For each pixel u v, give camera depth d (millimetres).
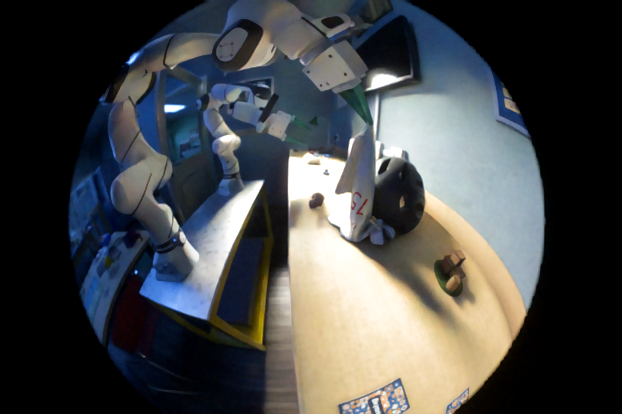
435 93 238
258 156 1685
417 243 296
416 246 288
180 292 304
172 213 323
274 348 714
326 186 581
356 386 89
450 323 120
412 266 241
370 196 289
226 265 442
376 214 332
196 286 336
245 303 763
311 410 65
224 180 858
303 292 212
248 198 830
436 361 78
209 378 411
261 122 460
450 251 259
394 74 335
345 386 91
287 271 1279
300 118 1472
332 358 126
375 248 290
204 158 1443
